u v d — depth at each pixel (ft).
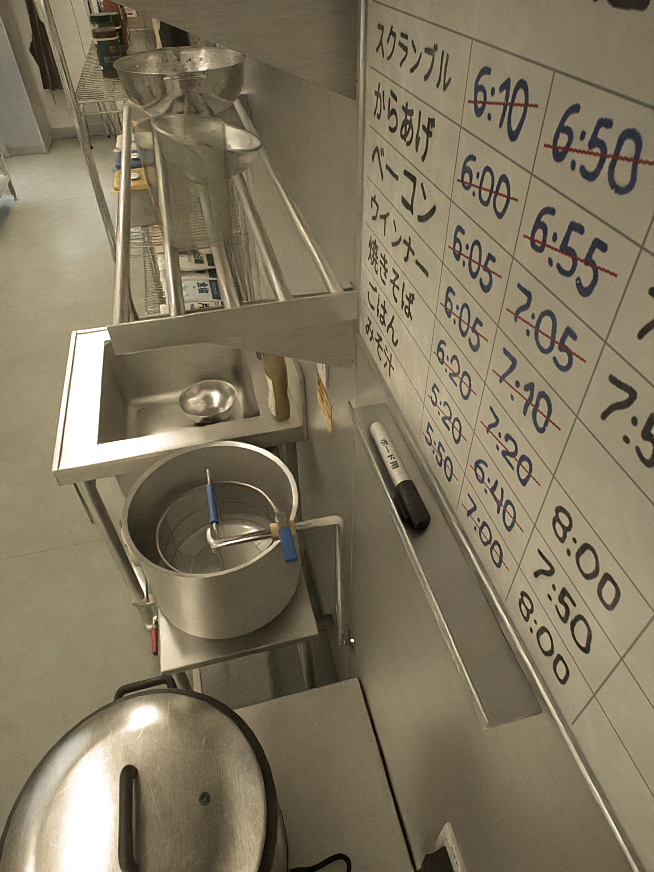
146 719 2.926
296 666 5.774
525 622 1.309
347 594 4.098
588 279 0.880
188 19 1.625
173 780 2.694
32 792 2.724
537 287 1.018
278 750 3.856
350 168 2.107
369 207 1.884
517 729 1.532
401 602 2.551
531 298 1.043
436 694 2.259
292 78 2.793
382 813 3.579
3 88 16.743
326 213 2.608
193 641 4.113
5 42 16.059
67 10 17.172
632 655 0.942
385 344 1.987
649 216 0.740
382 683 3.376
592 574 1.012
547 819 1.448
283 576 3.832
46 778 2.756
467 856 2.244
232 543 3.061
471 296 1.277
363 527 3.086
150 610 5.892
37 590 6.476
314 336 2.467
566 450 1.022
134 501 3.842
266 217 4.710
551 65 0.874
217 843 2.526
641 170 0.739
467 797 2.099
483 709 1.226
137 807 2.605
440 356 1.518
